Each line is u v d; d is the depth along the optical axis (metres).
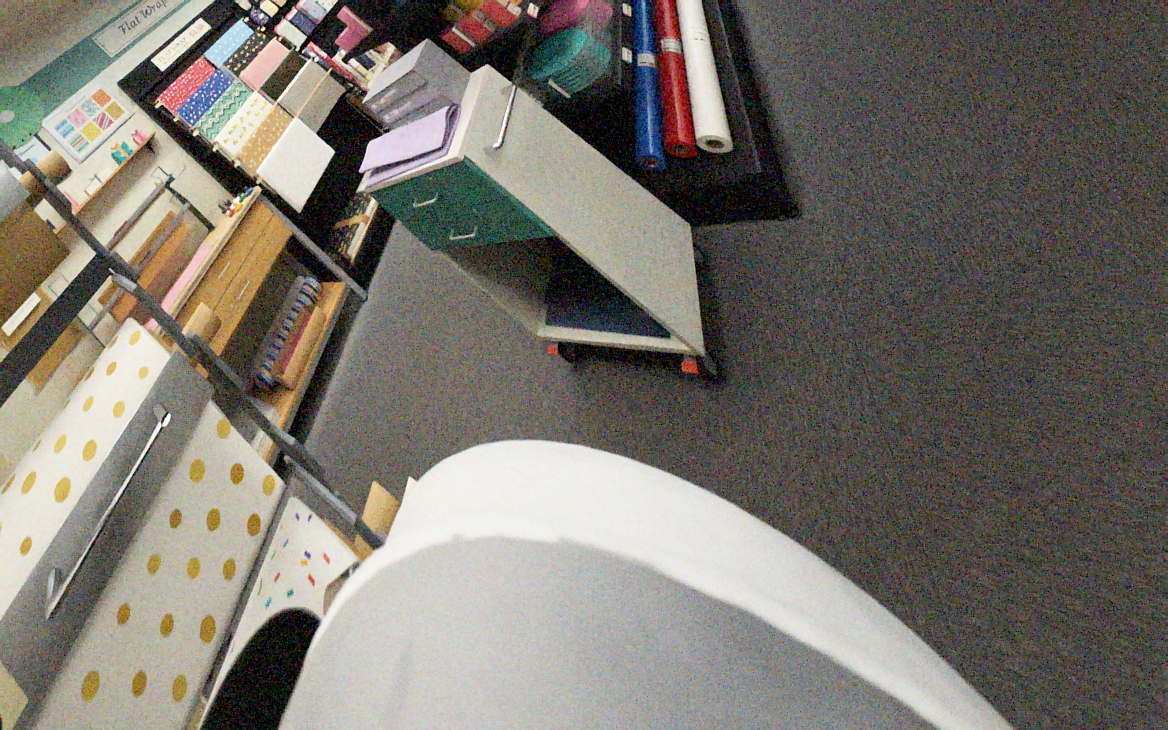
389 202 1.361
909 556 0.672
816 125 1.194
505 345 1.506
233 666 0.183
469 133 1.115
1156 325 0.642
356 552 0.291
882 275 0.900
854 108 1.148
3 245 0.310
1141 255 0.689
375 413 1.777
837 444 0.799
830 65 1.273
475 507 0.062
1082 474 0.613
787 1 1.544
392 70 1.455
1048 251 0.760
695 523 0.056
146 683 0.218
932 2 1.172
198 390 0.284
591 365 1.235
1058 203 0.786
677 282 1.061
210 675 1.536
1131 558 0.555
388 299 2.252
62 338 2.304
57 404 2.166
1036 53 0.942
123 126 3.061
